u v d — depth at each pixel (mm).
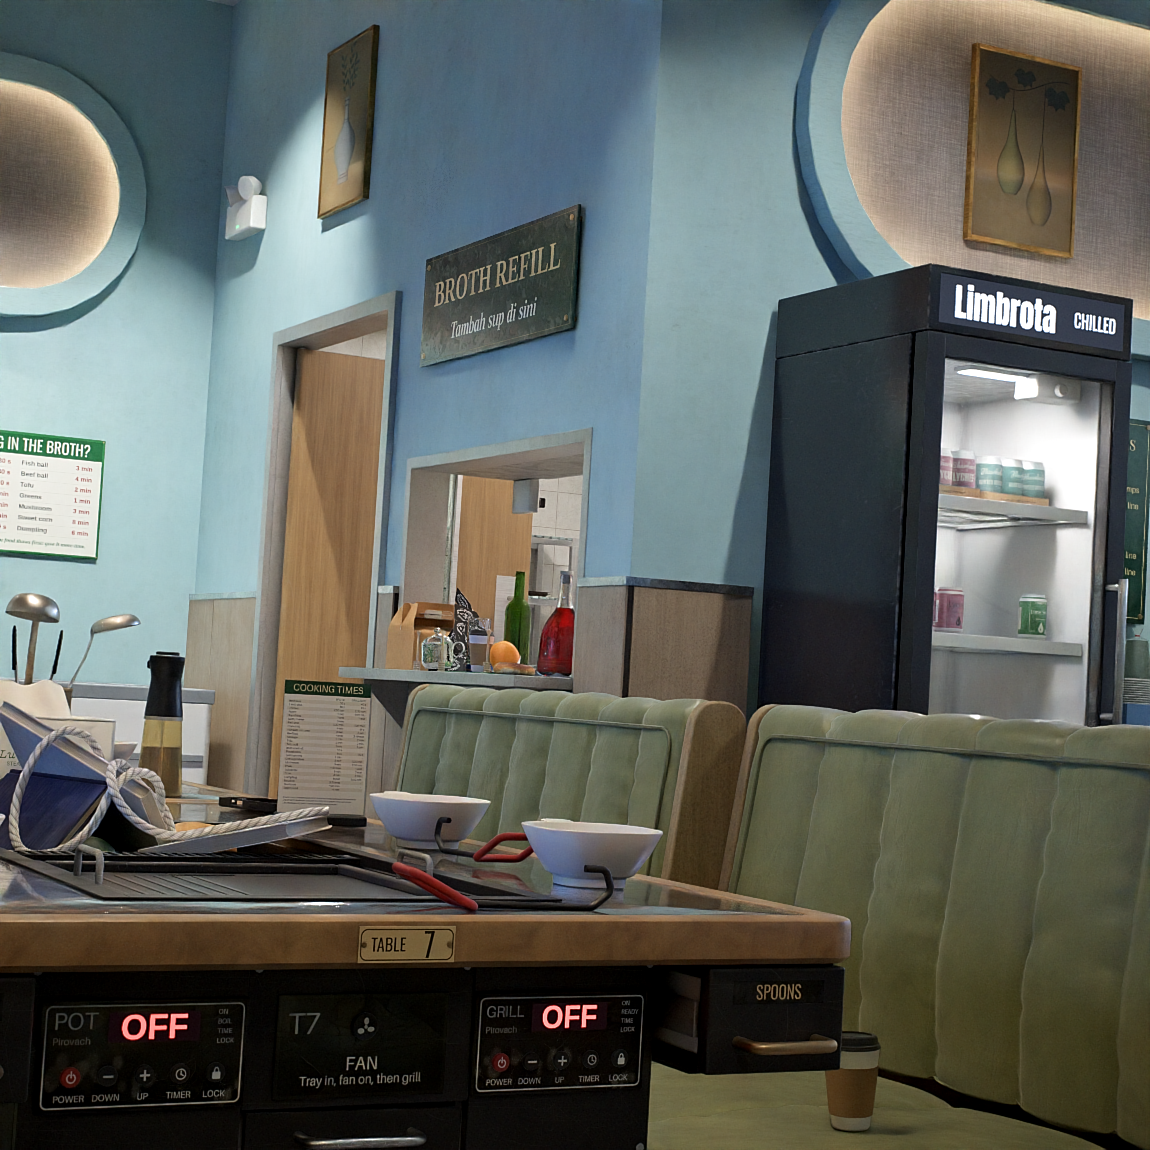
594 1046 1672
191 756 7386
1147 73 5952
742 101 5327
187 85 8104
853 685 4934
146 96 8028
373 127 6833
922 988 2848
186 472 8072
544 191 5716
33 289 7754
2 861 1795
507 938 1565
